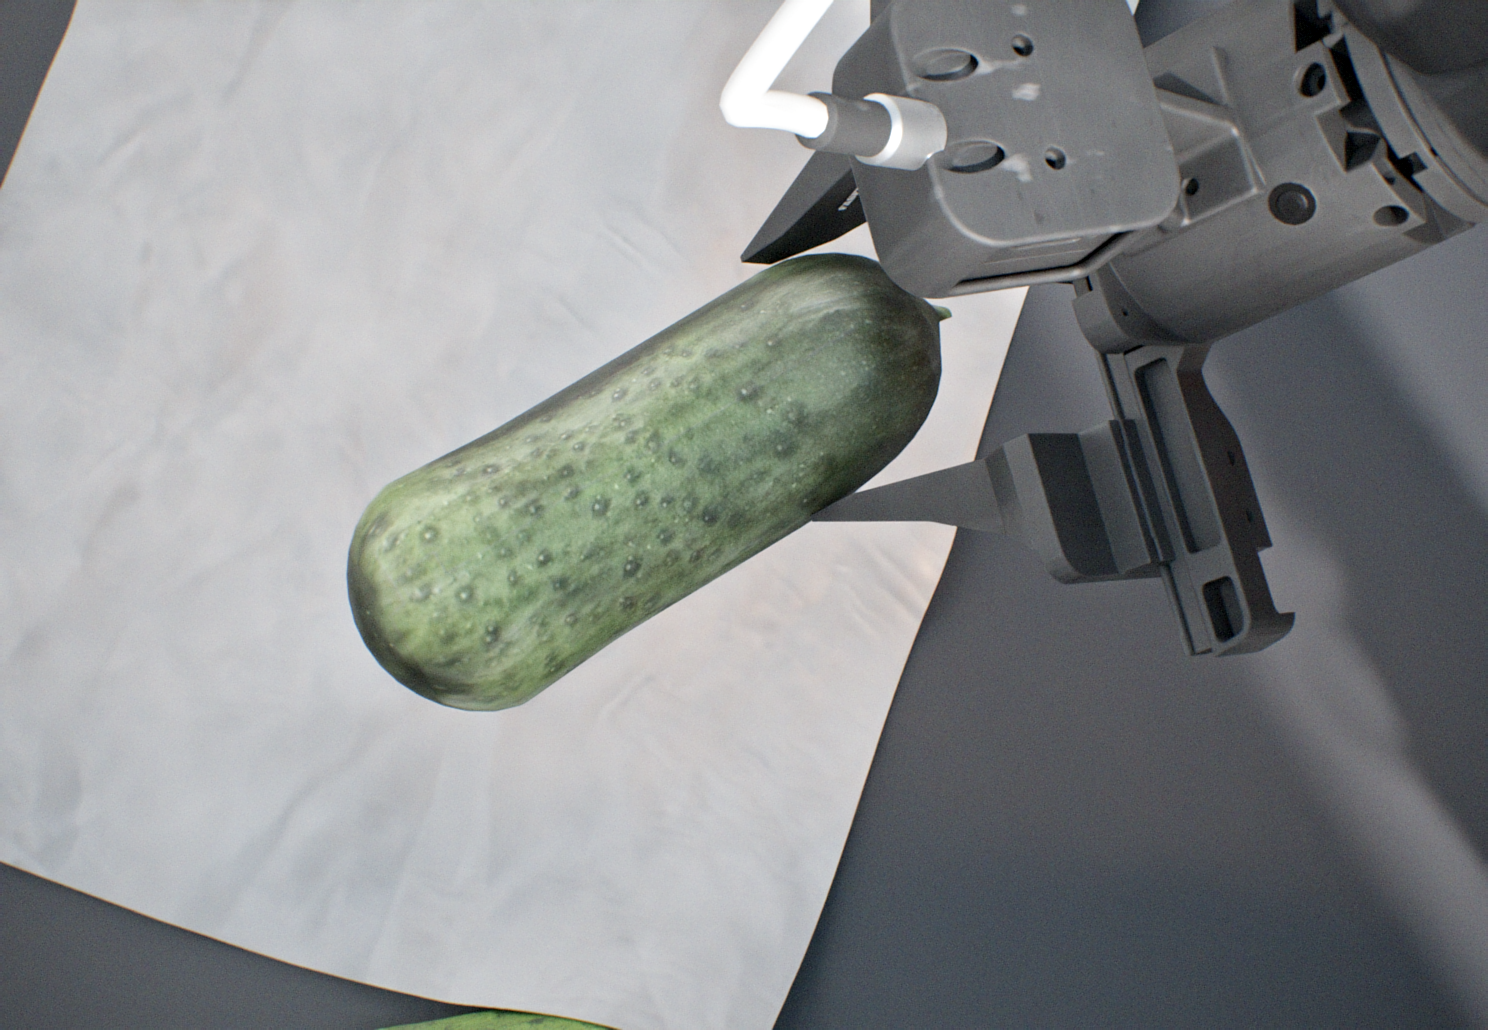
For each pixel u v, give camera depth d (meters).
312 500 0.893
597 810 0.868
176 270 0.900
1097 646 0.886
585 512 0.532
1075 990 0.861
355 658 0.871
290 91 0.920
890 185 0.422
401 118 0.916
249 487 0.893
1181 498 0.499
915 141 0.405
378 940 0.856
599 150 0.906
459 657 0.529
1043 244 0.426
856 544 0.871
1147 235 0.470
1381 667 0.885
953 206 0.409
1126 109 0.427
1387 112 0.442
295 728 0.865
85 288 0.899
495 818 0.867
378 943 0.856
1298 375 0.907
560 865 0.863
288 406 0.899
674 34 0.906
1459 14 0.421
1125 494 0.493
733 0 0.912
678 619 0.874
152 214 0.903
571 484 0.532
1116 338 0.477
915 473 0.884
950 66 0.419
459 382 0.901
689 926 0.842
